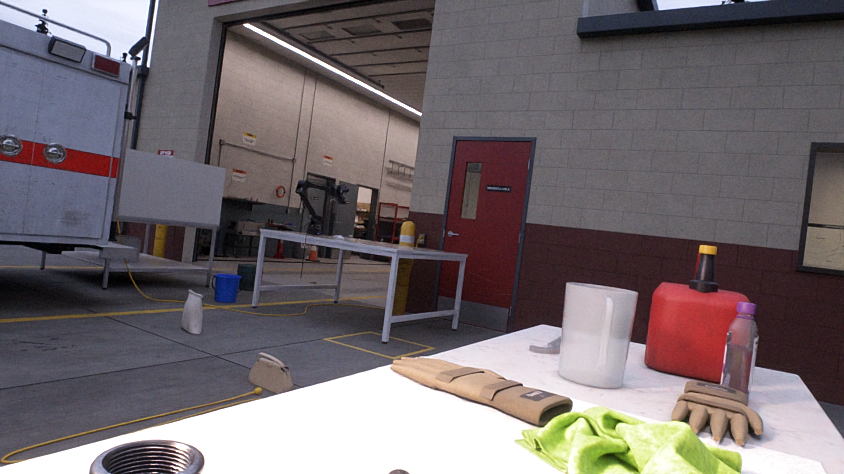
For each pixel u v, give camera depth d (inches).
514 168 224.53
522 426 23.97
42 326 138.04
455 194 238.31
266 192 467.49
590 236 206.36
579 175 210.09
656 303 41.04
